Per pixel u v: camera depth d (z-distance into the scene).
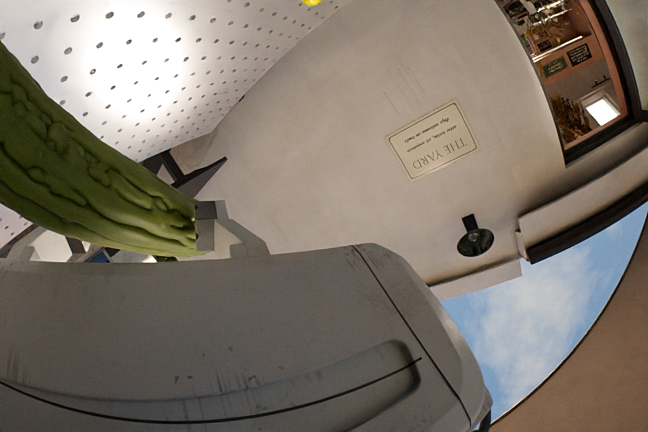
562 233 0.930
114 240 0.063
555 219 0.925
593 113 3.244
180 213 0.095
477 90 1.051
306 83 1.409
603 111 2.969
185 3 0.233
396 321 0.059
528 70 0.853
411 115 1.276
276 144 1.712
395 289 0.070
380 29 1.089
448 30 0.950
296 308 0.055
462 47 0.968
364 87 1.298
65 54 0.140
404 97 1.241
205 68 0.454
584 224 0.796
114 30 0.180
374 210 1.677
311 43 1.264
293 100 1.498
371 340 0.052
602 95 2.987
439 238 1.581
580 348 0.425
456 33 0.941
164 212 0.081
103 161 0.051
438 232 1.563
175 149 2.176
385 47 1.134
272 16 0.415
